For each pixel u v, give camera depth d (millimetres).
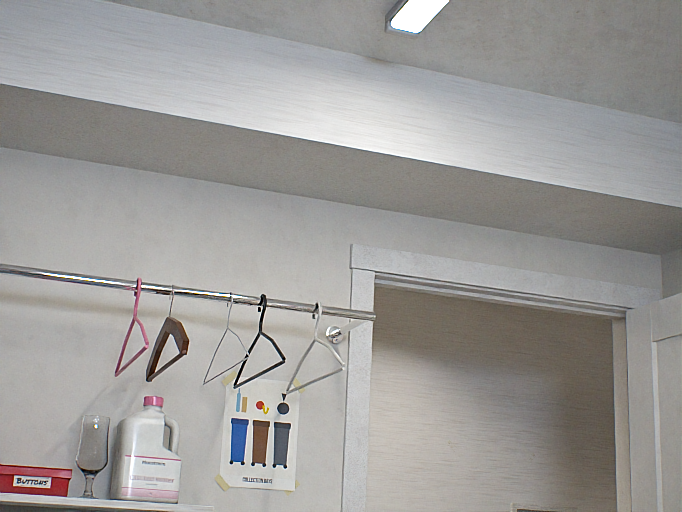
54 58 2379
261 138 2556
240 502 2676
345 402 2838
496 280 3073
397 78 2678
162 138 2586
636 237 3161
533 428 4397
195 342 2739
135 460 2463
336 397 2835
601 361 4593
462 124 2711
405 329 4308
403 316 4320
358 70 2645
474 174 2721
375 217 3010
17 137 2624
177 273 2769
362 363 2870
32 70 2355
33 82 2349
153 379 2678
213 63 2512
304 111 2564
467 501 4213
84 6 2435
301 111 2561
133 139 2601
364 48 2621
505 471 4304
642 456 3037
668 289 3263
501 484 4283
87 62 2404
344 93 2614
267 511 2694
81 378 2617
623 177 2846
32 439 2542
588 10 2394
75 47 2403
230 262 2827
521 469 4331
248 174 2799
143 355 2685
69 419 2583
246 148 2623
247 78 2533
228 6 2453
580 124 2841
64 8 2417
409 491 4140
